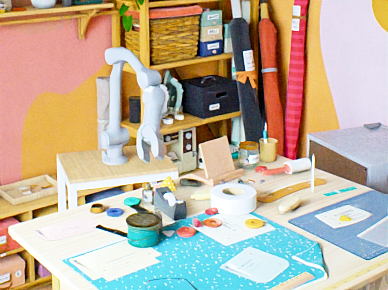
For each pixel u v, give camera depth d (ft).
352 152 9.754
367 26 12.000
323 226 6.948
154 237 6.551
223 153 8.433
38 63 12.045
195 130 13.225
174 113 13.309
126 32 12.730
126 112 13.311
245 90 12.938
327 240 6.635
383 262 6.200
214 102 13.176
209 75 14.089
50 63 12.189
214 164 8.297
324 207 7.420
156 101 8.003
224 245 6.580
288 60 13.673
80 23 12.390
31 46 11.927
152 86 8.110
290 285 5.797
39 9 11.230
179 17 12.720
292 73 13.084
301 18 12.935
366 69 12.103
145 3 11.841
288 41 13.625
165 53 12.337
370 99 12.091
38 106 12.139
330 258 6.293
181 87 13.212
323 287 5.787
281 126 13.132
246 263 6.208
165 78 13.312
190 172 13.267
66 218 7.258
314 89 13.168
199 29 12.911
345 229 6.871
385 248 6.452
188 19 12.561
